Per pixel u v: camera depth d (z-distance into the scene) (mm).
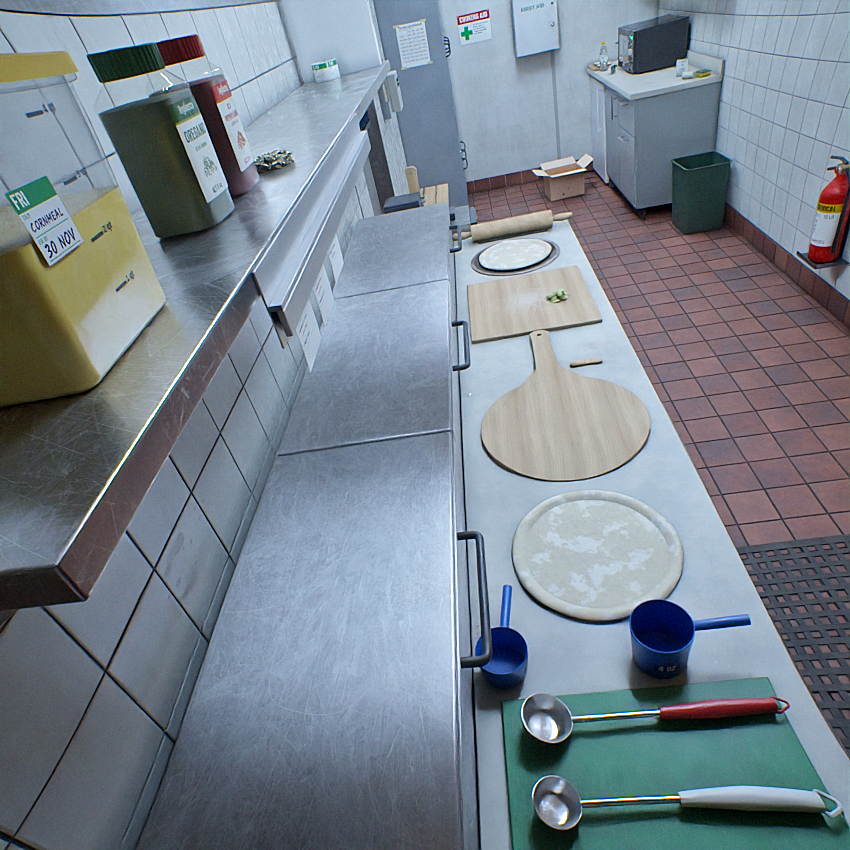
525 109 5493
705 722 795
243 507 1116
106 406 399
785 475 2295
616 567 1026
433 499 1007
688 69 4308
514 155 5740
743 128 3769
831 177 2941
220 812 671
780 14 3279
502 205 5510
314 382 1406
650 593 970
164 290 565
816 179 3062
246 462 1154
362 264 1964
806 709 794
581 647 928
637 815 727
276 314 610
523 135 5630
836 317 3041
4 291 366
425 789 648
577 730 820
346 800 655
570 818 734
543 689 887
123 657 734
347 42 1869
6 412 423
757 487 2276
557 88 5381
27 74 379
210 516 993
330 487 1087
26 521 313
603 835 717
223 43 1343
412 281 1770
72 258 407
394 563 912
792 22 3179
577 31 5110
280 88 1727
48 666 620
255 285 574
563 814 741
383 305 1676
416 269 1837
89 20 869
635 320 3425
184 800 689
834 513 2115
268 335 1365
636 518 1102
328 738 715
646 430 1278
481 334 1757
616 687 867
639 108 4088
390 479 1071
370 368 1407
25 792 587
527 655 887
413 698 735
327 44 1874
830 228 2821
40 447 373
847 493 2168
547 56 5229
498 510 1193
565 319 1727
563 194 5302
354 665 787
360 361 1444
